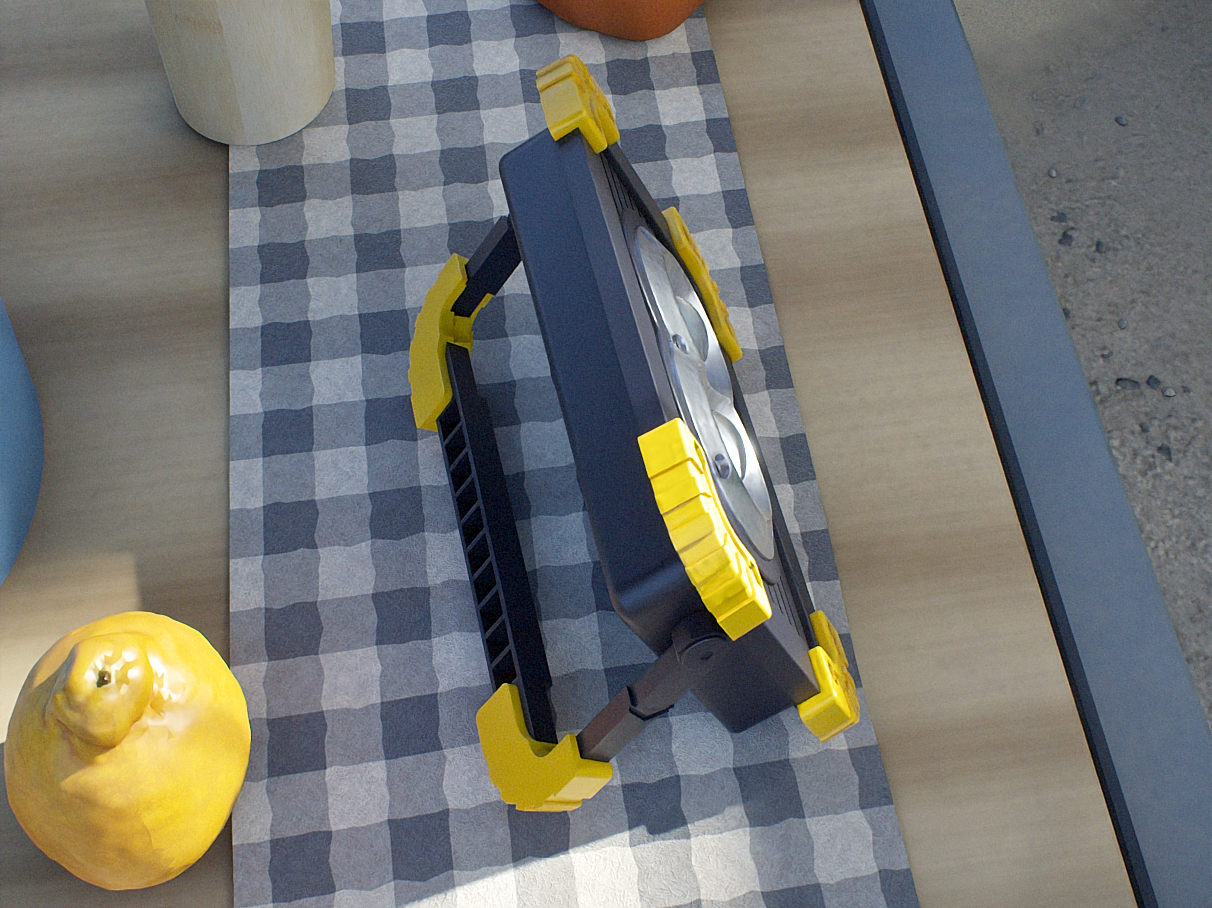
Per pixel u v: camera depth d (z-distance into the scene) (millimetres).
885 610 562
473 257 585
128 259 643
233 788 492
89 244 647
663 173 665
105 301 632
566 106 506
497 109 683
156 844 474
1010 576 569
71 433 599
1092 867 513
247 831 515
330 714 537
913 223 655
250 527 575
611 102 686
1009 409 629
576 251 509
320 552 569
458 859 511
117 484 588
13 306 631
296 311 626
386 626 554
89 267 641
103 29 712
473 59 699
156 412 604
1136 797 546
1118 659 573
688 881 507
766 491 527
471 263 585
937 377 614
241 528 575
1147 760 553
